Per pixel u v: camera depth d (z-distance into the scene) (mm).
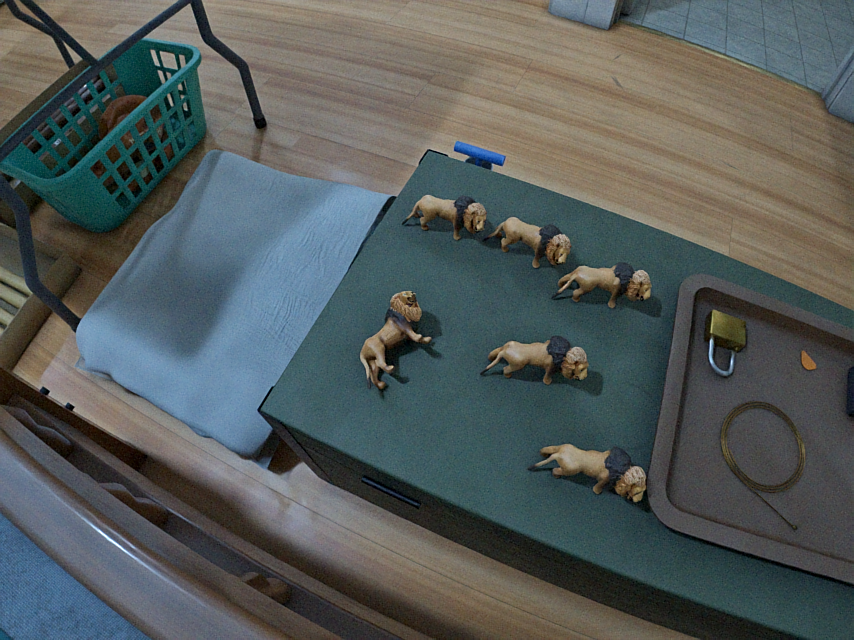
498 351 505
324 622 403
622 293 535
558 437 483
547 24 1498
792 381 507
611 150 1190
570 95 1300
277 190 920
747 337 535
